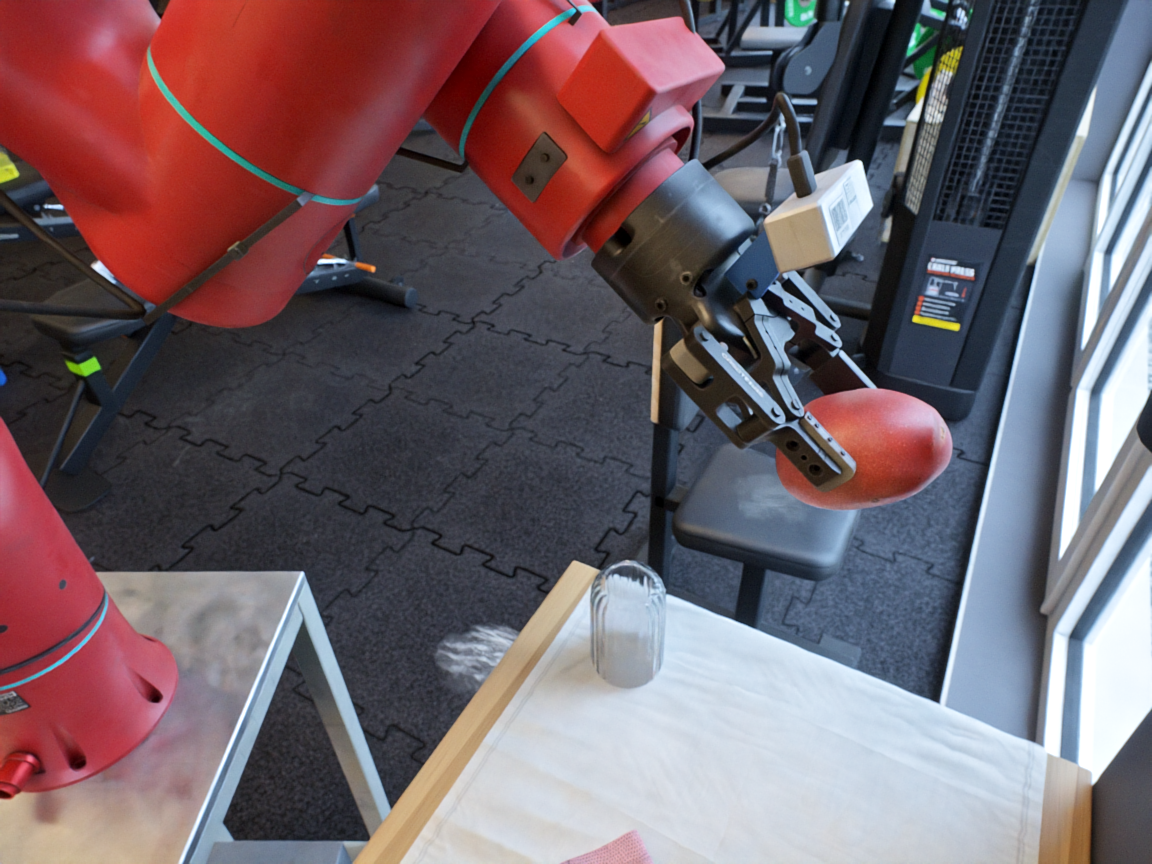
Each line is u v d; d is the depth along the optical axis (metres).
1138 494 1.396
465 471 2.284
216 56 0.292
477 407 2.536
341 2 0.277
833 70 2.265
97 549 2.089
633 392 2.572
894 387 2.396
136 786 0.670
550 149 0.356
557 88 0.351
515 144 0.362
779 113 0.349
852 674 0.674
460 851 0.573
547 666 0.693
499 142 0.366
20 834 0.644
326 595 1.931
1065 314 2.762
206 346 2.899
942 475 2.199
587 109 0.339
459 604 1.893
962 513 2.079
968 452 2.273
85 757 0.683
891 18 2.228
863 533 2.033
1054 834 0.572
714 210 0.368
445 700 1.687
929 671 1.705
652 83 0.324
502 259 3.401
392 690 1.711
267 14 0.281
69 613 0.625
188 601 0.827
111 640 0.673
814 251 0.324
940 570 1.927
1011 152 2.237
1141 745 0.539
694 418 2.448
